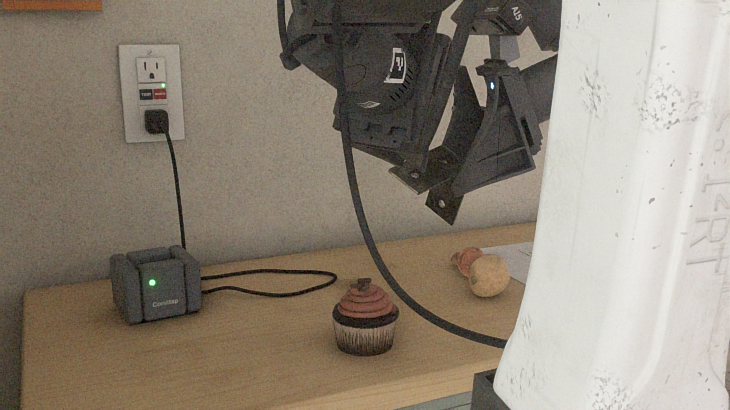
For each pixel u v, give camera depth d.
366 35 0.453
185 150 0.884
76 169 0.837
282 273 0.885
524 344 0.246
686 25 0.177
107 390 0.602
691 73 0.181
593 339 0.215
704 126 0.187
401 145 0.545
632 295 0.203
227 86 0.888
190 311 0.757
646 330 0.207
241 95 0.897
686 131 0.187
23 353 0.674
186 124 0.878
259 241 0.953
